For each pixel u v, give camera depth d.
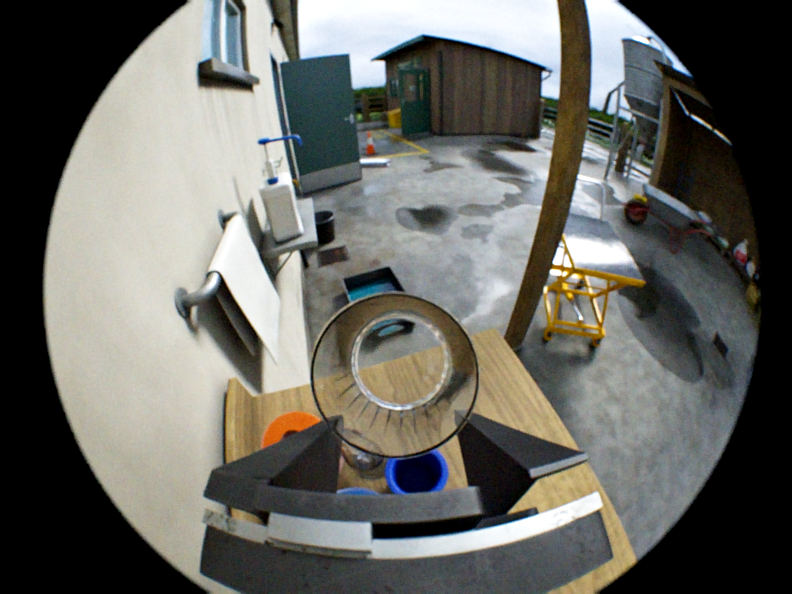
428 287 2.088
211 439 0.340
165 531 0.117
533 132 7.694
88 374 0.124
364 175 4.318
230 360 0.525
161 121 0.306
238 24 0.770
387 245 2.572
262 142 0.784
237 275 0.508
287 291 1.388
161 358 0.284
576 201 3.405
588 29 0.456
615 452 0.997
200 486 0.248
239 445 0.368
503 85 6.383
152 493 0.144
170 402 0.272
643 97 2.725
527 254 2.380
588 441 1.090
